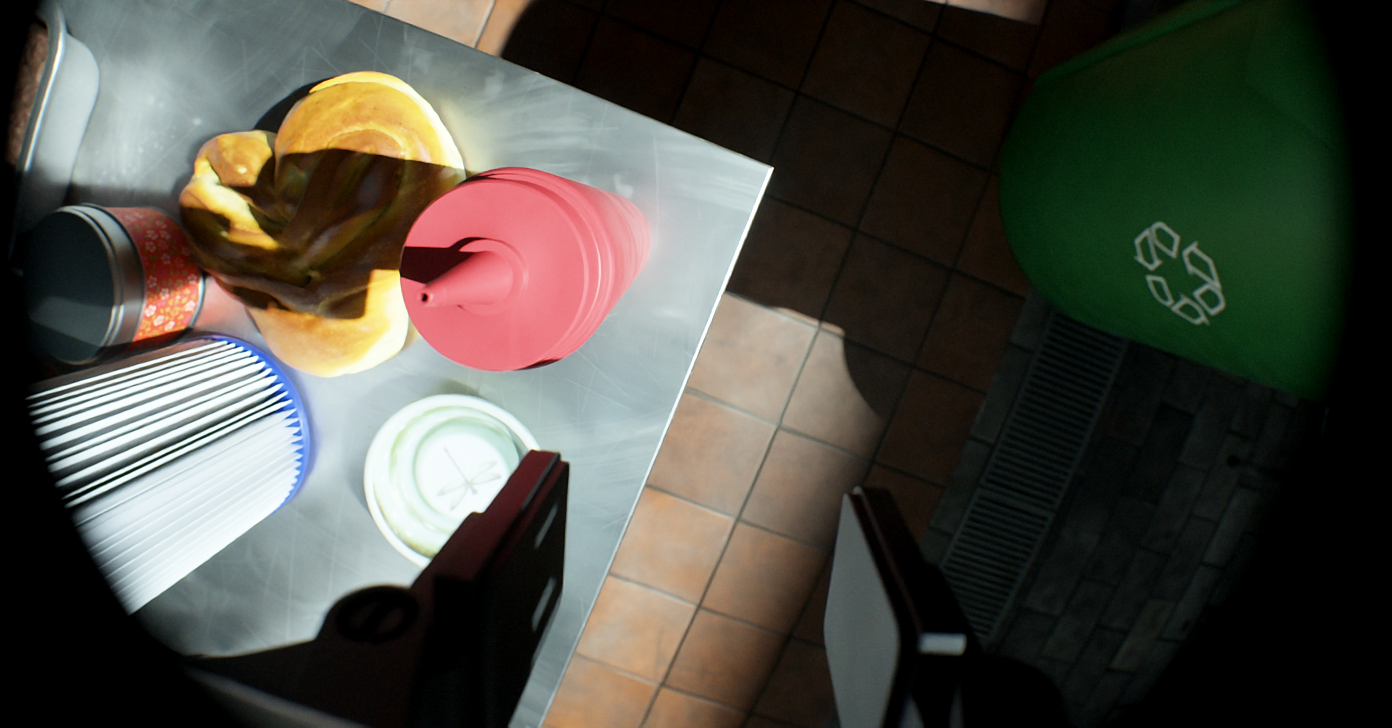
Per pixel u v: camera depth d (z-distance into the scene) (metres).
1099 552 1.141
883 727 0.064
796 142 1.134
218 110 0.305
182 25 0.305
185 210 0.267
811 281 1.136
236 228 0.261
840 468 1.139
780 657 1.147
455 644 0.065
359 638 0.059
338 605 0.061
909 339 1.137
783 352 1.138
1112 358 1.135
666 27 1.132
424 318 0.134
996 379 1.138
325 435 0.307
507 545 0.076
